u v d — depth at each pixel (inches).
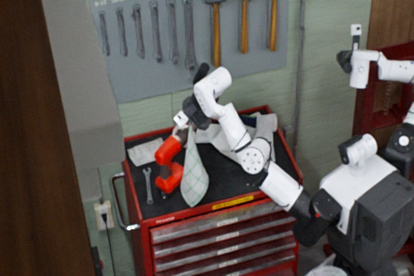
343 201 104.31
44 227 18.60
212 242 125.69
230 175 125.62
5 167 20.02
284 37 130.34
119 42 121.41
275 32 127.44
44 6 32.26
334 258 117.88
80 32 30.96
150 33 122.12
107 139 27.59
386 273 112.46
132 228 123.01
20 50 23.41
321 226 102.26
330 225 104.61
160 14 120.65
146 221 119.66
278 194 102.83
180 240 122.80
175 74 128.15
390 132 152.15
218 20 123.48
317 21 131.09
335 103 143.30
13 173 19.87
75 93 28.38
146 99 129.99
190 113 104.95
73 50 30.16
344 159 104.81
